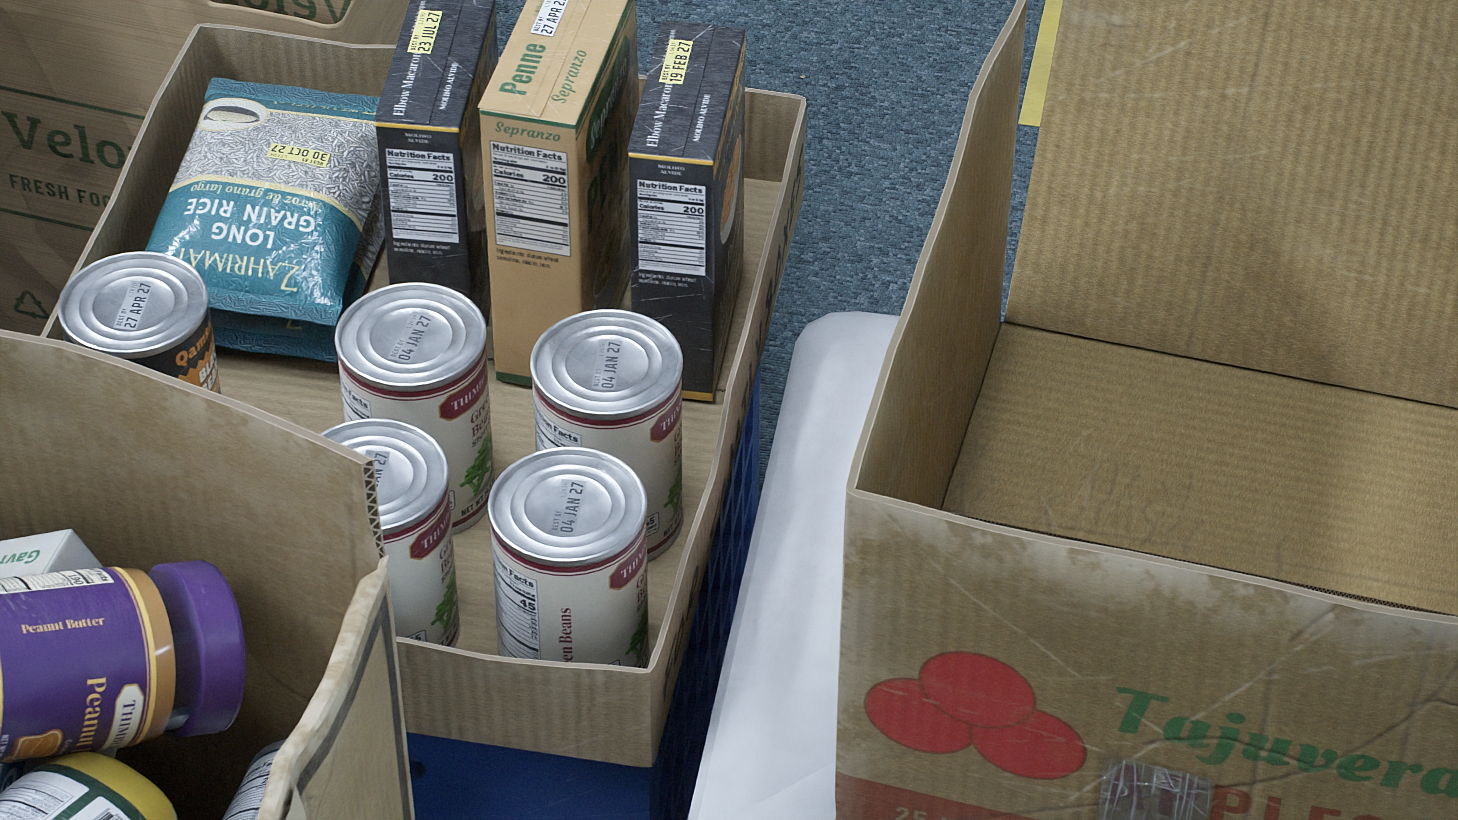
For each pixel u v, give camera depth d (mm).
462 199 1720
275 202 1795
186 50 1901
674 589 1604
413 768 1965
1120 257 1774
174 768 1561
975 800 1503
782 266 1850
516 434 1773
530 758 1663
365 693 1356
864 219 2329
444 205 1724
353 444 1608
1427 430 1734
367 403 1652
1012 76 1649
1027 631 1413
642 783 1664
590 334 1665
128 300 1682
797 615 1653
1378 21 1736
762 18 2493
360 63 1915
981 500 1697
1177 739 1434
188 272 1697
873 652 1454
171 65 1996
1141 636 1393
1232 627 1373
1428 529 1683
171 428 1383
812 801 1569
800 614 1654
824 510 1706
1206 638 1382
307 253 1782
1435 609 1644
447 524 1604
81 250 2135
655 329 1667
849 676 1470
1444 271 1739
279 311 1771
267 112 1850
